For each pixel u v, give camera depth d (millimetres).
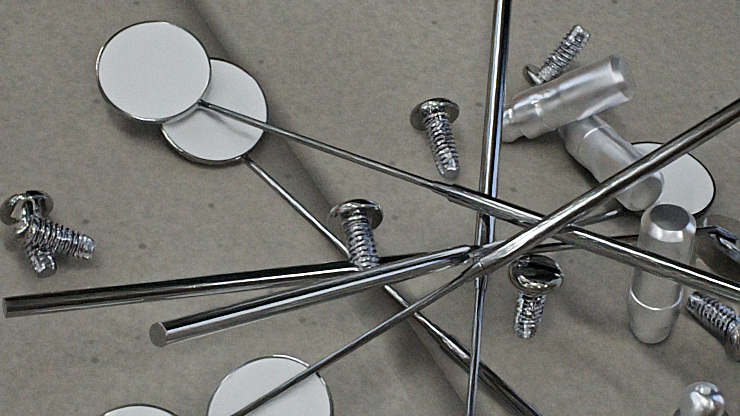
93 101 436
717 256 428
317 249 414
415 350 398
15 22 450
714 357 408
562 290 415
